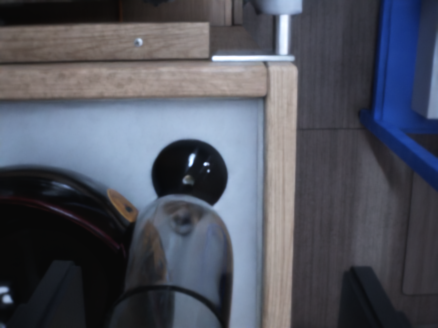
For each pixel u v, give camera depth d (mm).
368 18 1266
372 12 1262
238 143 415
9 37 409
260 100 404
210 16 903
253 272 445
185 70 380
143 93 384
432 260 1441
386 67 1154
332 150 1354
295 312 1479
